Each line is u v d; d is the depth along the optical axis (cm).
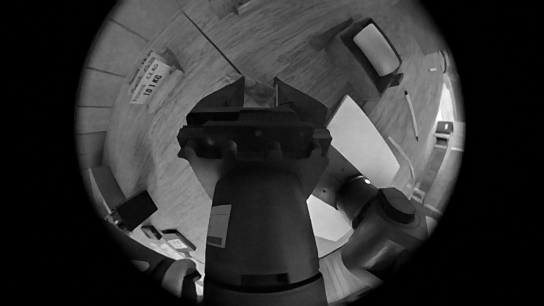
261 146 6.1
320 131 6.5
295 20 16.7
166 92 16.8
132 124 17.9
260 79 17.3
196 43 17.1
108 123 18.3
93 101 9.9
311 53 17.0
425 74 16.4
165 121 17.7
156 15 13.2
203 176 6.4
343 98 16.8
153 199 18.7
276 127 5.6
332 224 17.4
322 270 81.0
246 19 16.8
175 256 20.2
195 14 16.7
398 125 17.3
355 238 6.8
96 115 12.3
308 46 17.0
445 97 95.1
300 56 17.1
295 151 6.4
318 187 15.9
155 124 17.8
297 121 6.1
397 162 16.7
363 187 12.4
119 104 17.7
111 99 16.1
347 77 16.7
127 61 15.1
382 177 16.8
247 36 17.0
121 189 19.2
